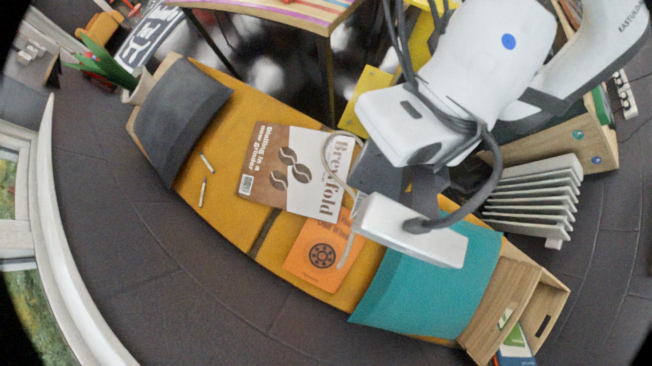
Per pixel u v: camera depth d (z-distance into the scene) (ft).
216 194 1.593
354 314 1.293
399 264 1.223
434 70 0.434
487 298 1.453
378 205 0.394
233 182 1.607
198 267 1.059
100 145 1.050
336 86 3.474
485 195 0.255
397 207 0.401
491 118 0.405
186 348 0.461
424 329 1.113
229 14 3.842
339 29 3.675
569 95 0.281
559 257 1.435
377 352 1.149
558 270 1.346
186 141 1.433
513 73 0.289
